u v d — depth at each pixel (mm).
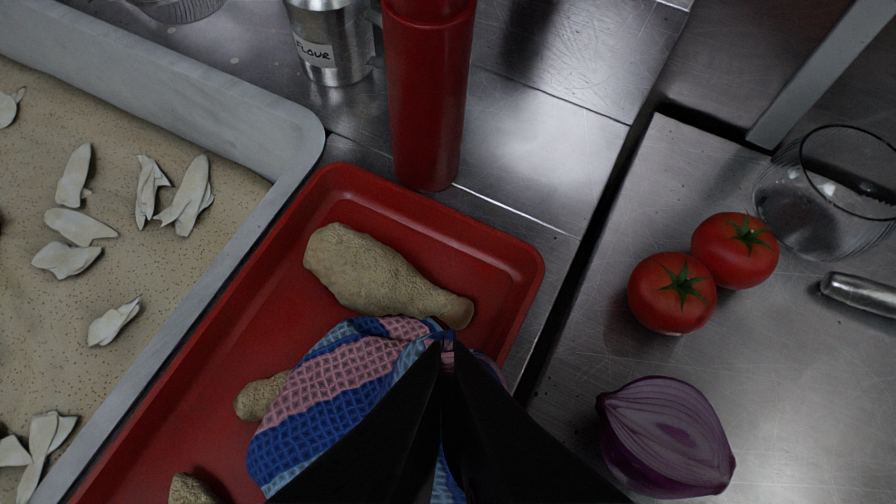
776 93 421
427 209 400
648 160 451
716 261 367
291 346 368
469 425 95
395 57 315
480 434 84
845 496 333
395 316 368
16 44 599
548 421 351
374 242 362
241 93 469
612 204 433
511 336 351
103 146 573
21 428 441
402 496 77
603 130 465
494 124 465
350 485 72
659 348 376
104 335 471
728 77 430
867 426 353
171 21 516
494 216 422
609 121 470
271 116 466
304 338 371
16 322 487
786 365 372
